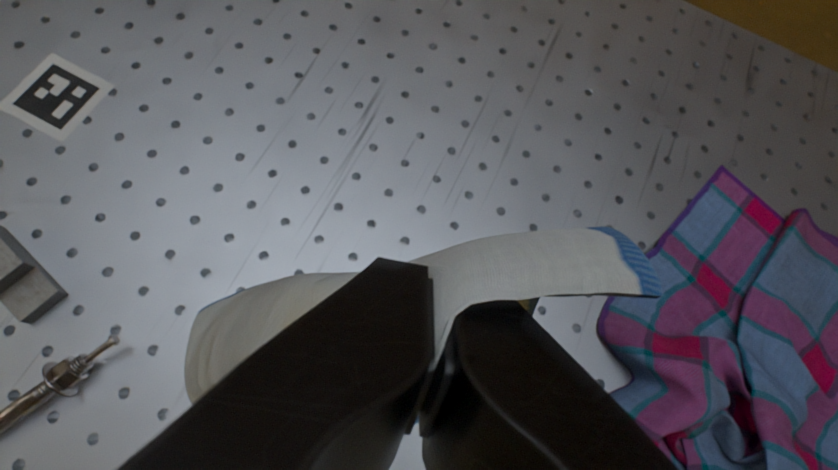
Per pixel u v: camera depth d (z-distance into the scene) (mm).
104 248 279
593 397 55
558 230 80
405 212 311
